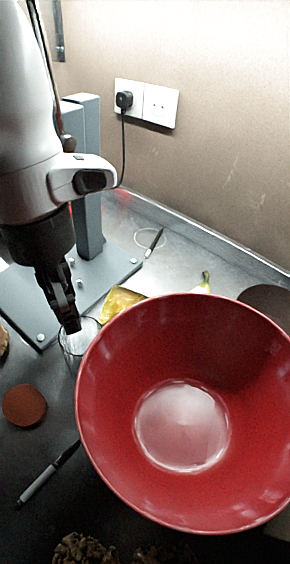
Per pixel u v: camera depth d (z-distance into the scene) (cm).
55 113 31.4
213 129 52.0
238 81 42.9
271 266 58.2
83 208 51.0
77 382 29.7
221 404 43.0
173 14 41.6
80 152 40.9
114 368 38.6
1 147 19.7
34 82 18.4
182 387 44.9
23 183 21.9
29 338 48.3
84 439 25.9
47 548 29.1
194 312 40.8
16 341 48.8
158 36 45.6
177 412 42.2
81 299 54.4
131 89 56.1
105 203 77.4
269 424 35.4
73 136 38.0
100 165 25.5
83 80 63.0
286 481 25.4
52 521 31.1
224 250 64.1
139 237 68.8
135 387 42.8
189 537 30.8
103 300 56.0
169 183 67.6
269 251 60.6
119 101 57.4
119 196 75.9
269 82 39.8
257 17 35.2
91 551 28.2
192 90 49.2
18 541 29.3
